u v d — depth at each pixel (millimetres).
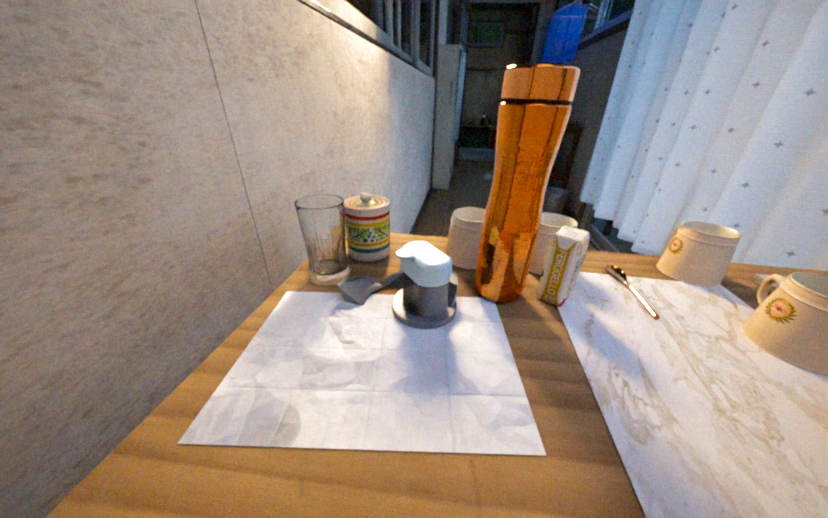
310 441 237
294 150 580
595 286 450
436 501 205
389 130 1280
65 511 194
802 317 312
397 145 1459
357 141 914
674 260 475
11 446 233
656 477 221
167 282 347
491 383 291
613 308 403
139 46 294
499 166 334
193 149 364
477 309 393
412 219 2171
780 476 224
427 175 2842
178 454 227
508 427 252
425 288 340
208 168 388
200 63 362
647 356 328
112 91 276
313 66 620
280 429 245
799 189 823
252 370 296
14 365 230
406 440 240
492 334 352
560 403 275
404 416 258
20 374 234
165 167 332
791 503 209
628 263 521
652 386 293
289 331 346
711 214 1171
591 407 272
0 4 206
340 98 764
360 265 487
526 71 278
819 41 795
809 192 808
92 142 265
